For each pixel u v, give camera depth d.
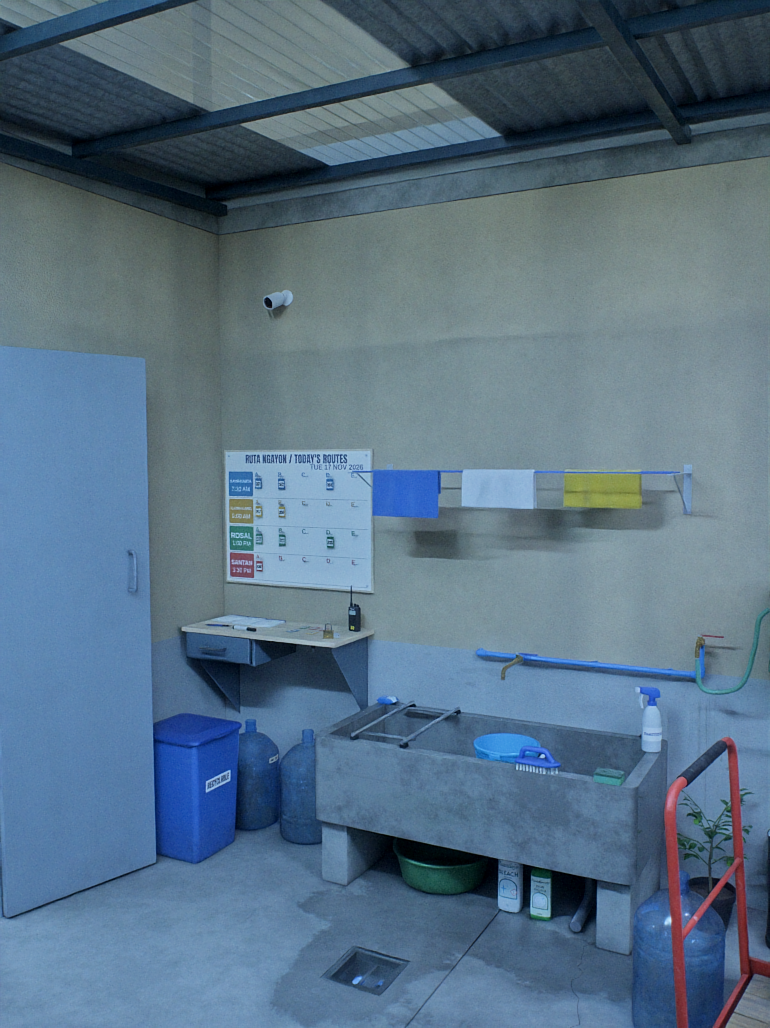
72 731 3.569
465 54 2.838
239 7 4.524
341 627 4.239
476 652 3.911
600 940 3.198
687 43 2.828
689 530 3.516
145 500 3.770
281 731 4.477
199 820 3.876
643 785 3.173
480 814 3.343
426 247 3.962
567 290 3.684
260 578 4.458
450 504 3.981
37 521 3.429
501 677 3.612
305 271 4.258
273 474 4.386
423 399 4.012
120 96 3.133
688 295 3.467
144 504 3.767
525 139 3.625
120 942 3.256
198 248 4.347
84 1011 2.845
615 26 2.383
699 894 3.337
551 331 3.725
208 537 4.477
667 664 3.585
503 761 3.539
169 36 4.340
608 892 3.174
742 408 3.400
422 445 4.027
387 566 4.146
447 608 4.018
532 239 3.739
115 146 3.527
